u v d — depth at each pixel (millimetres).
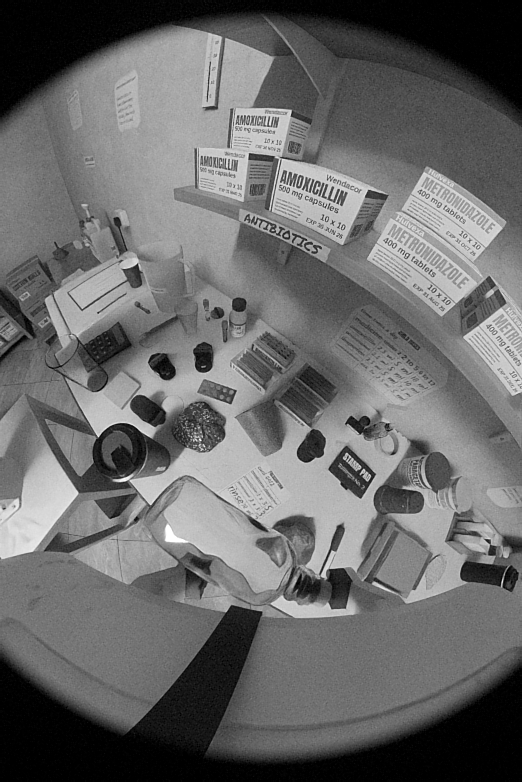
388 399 481
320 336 505
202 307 581
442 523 395
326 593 67
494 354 125
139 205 550
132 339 489
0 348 1009
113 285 647
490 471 342
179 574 67
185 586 68
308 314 480
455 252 105
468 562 325
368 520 385
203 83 128
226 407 455
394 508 346
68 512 311
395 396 457
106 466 216
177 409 431
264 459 417
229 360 511
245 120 134
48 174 633
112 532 657
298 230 166
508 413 123
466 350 134
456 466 430
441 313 145
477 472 379
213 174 177
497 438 280
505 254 134
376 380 470
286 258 387
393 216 118
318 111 132
